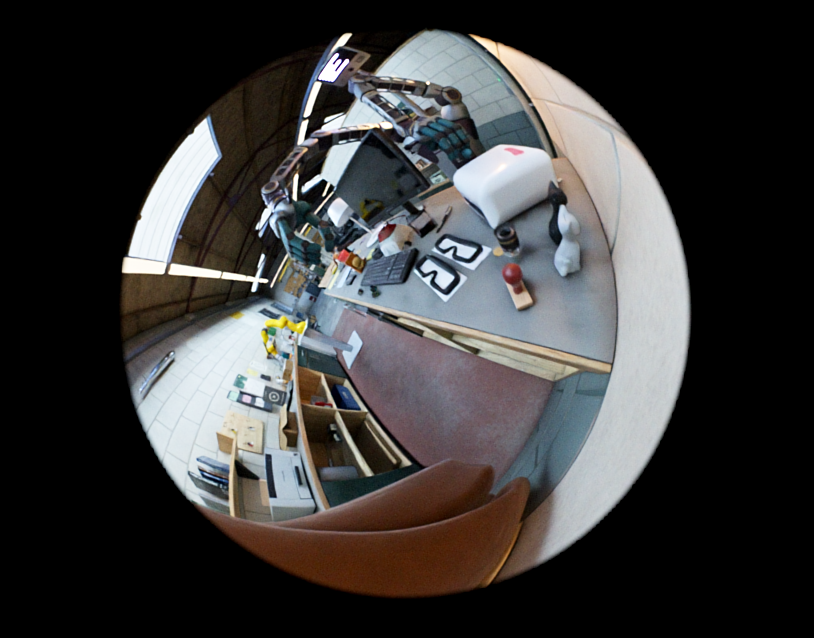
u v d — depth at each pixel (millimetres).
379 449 1109
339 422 1188
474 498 102
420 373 1424
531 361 477
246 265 3490
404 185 451
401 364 1647
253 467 458
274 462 454
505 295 248
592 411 95
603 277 114
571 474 51
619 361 67
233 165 855
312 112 1276
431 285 386
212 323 1605
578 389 201
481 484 124
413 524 64
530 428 612
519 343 202
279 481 354
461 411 997
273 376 1839
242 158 942
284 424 759
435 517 74
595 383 122
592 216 129
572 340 140
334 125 2523
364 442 1267
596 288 123
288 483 378
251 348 2051
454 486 128
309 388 1835
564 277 172
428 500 102
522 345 197
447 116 411
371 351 2154
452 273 351
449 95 275
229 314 2418
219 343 1418
